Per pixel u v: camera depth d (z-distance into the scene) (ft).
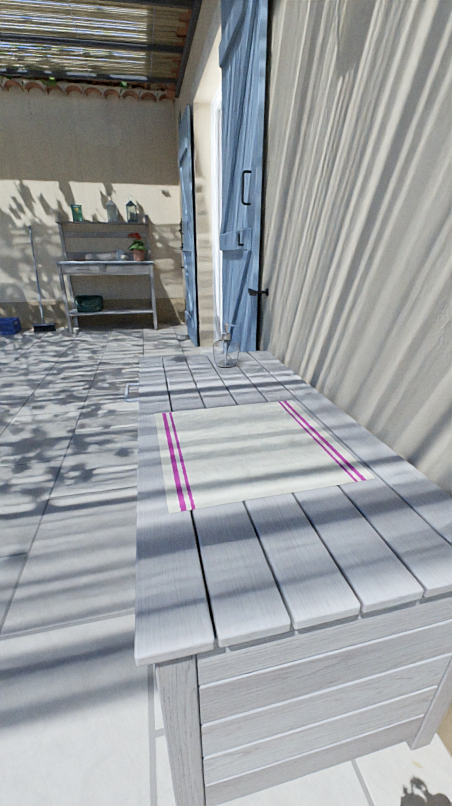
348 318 3.107
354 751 2.151
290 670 1.589
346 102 2.836
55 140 13.089
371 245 2.702
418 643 1.769
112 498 4.820
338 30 2.843
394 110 2.328
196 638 1.274
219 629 1.306
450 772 2.258
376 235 2.633
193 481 2.150
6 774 2.240
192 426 2.829
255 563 1.587
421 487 2.109
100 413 7.359
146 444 2.567
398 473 2.243
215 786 1.904
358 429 2.804
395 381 2.576
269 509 1.923
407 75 2.189
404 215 2.334
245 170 4.718
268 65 4.310
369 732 2.099
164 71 11.073
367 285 2.797
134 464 5.594
